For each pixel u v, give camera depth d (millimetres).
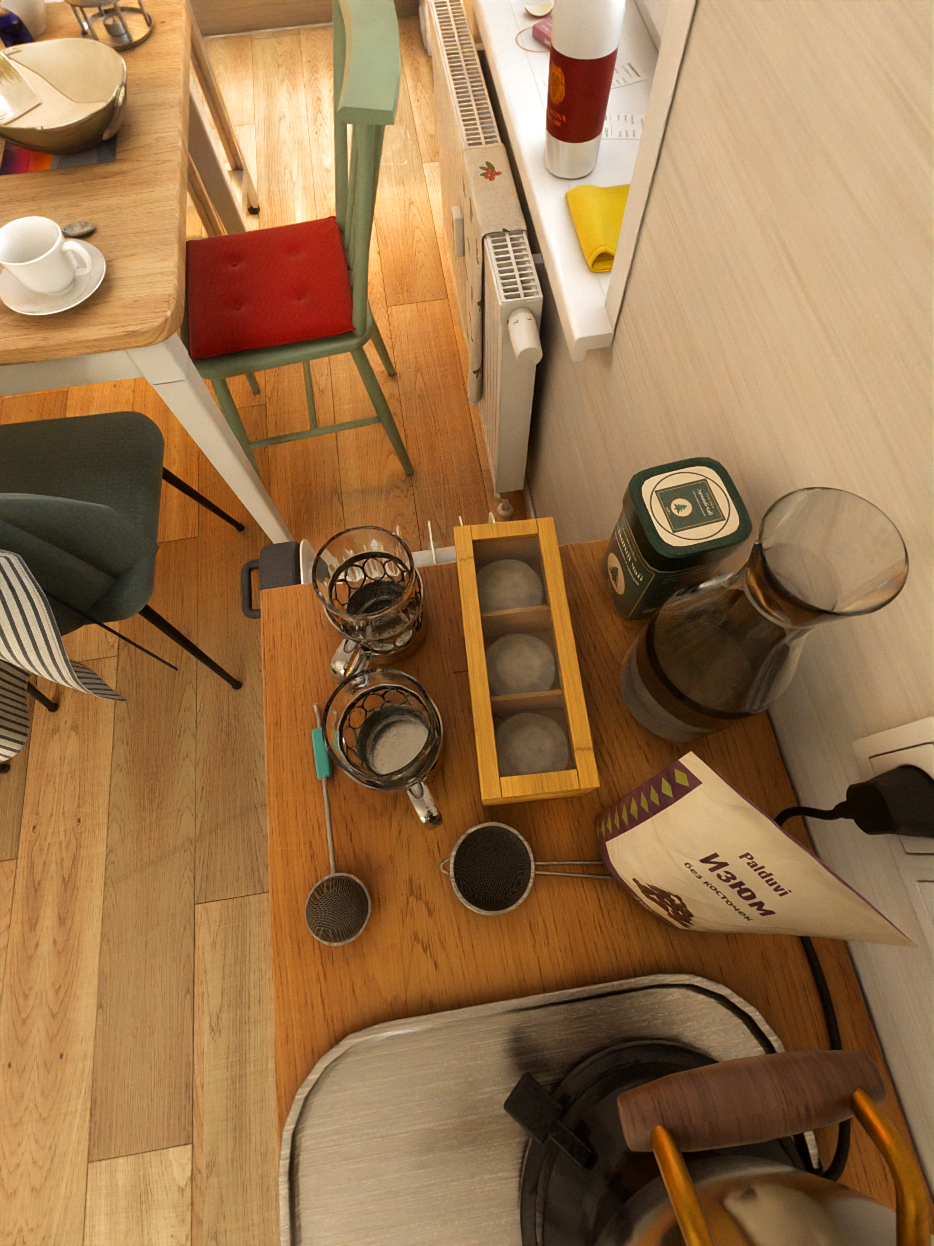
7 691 982
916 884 342
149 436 1113
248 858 1265
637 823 368
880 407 326
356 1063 407
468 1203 379
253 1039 1149
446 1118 395
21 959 1205
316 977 428
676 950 430
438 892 447
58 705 1392
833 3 316
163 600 1483
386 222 1953
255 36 2343
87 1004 1174
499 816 465
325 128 2132
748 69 394
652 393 636
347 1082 403
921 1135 385
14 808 1310
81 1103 1117
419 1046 410
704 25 437
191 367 949
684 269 524
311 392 1446
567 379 977
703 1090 200
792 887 295
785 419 412
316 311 1173
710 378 507
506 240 977
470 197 1027
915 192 284
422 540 1530
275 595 536
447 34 1193
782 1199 212
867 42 298
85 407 1703
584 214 765
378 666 511
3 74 926
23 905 1240
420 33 2331
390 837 461
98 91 959
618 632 518
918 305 292
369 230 984
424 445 1635
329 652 516
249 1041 1148
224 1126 1101
